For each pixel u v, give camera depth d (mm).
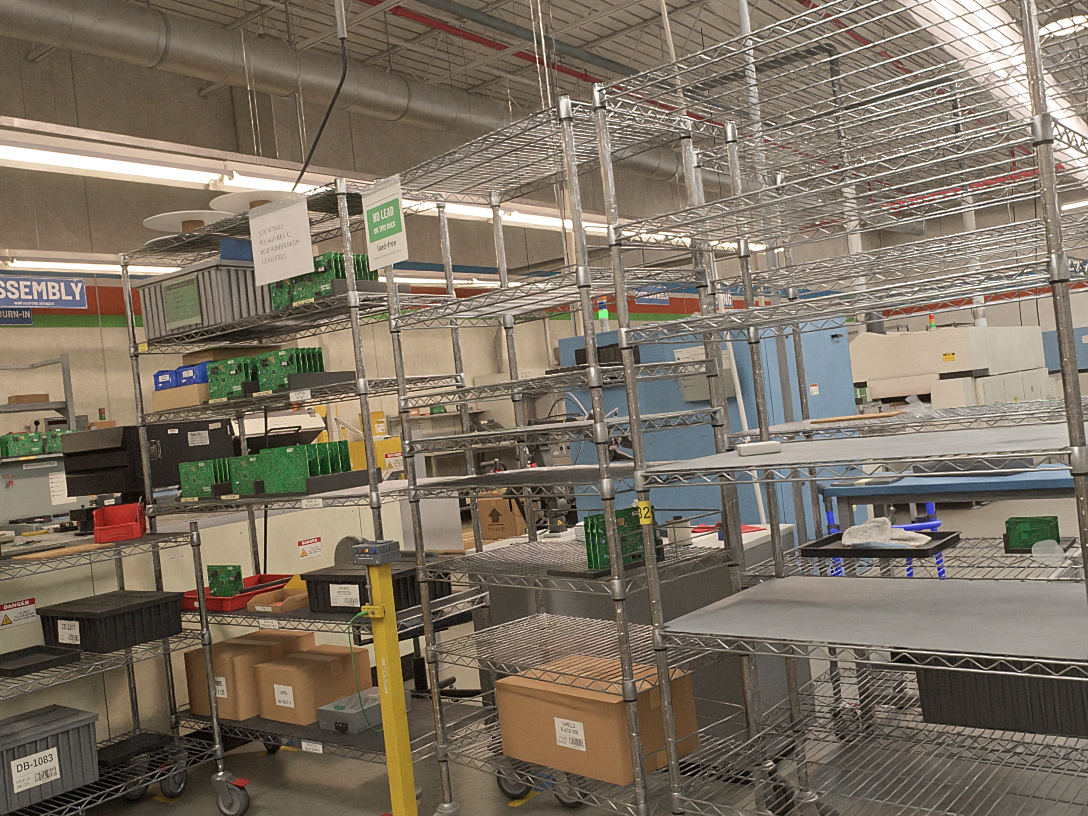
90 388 9558
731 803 3007
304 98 8295
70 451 3958
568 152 2276
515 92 13661
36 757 2970
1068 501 8335
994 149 1837
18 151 4799
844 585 2458
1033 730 2577
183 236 3458
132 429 3837
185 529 3994
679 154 12931
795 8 11588
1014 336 9780
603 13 9797
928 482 3245
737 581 2552
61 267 7743
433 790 3386
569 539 3754
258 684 3465
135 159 5202
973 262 11006
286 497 3186
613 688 2513
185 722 3575
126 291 3638
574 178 2276
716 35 12337
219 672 3508
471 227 13137
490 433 2562
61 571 3564
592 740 2456
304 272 3020
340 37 3626
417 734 3082
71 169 5200
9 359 8993
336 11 3626
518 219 7870
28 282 6401
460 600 3148
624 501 5630
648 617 3302
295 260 3042
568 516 7625
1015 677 2594
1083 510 1643
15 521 5744
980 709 2649
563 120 2276
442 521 3369
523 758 2647
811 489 3358
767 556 3312
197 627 3963
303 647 3695
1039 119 1642
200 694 3582
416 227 12325
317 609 3216
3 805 2897
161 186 10350
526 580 3607
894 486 3273
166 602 3308
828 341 5766
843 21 12344
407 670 4887
